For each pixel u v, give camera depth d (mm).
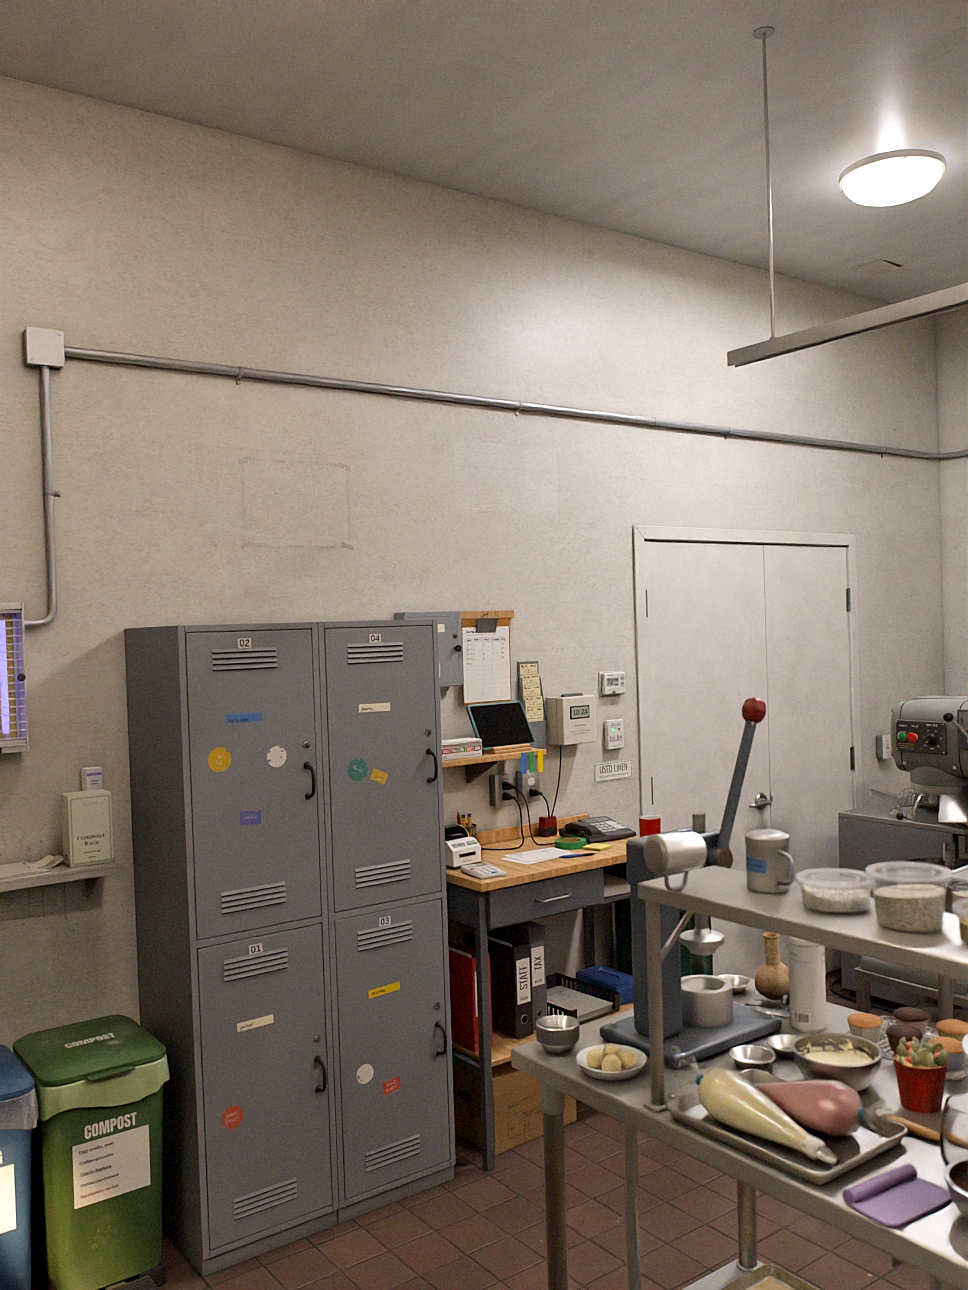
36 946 3138
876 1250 2991
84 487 3226
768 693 5065
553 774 4292
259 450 3559
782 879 1798
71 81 3140
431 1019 3408
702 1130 1803
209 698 2982
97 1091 2797
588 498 4408
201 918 2965
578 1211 3249
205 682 2976
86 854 3061
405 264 3896
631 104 3399
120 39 2928
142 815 3219
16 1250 2699
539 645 4253
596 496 4434
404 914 3351
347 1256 3051
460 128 3528
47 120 3165
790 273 5126
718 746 4860
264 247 3572
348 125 3481
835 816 5363
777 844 1793
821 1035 2046
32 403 3139
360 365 3785
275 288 3595
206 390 3452
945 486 5903
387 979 3313
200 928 2963
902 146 3760
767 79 3264
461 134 3572
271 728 3091
